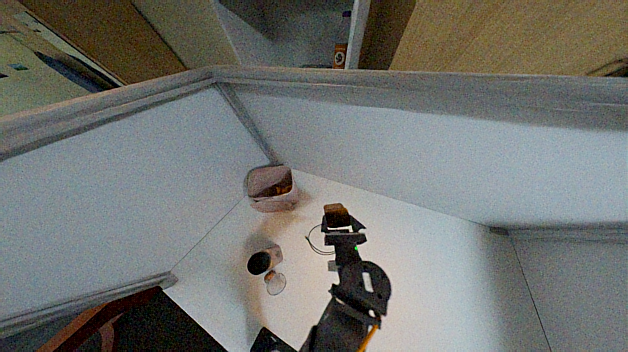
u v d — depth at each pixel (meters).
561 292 0.436
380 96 0.304
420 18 0.374
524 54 0.364
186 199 0.526
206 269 0.597
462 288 0.510
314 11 0.637
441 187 0.516
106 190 0.337
